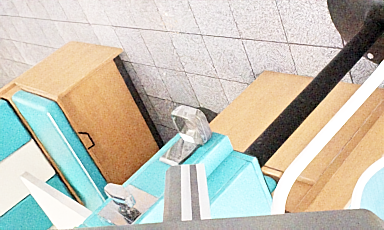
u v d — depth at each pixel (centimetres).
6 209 258.2
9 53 370.0
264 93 163.8
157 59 223.9
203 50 194.6
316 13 143.7
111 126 247.1
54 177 271.2
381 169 121.4
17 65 375.1
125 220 76.0
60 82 233.2
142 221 74.8
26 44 331.6
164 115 255.1
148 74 238.9
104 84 240.1
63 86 228.2
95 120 240.2
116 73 243.7
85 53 252.0
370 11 121.8
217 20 177.0
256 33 167.0
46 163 266.3
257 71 179.6
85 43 263.8
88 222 84.6
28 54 341.7
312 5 142.9
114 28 233.4
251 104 161.4
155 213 76.3
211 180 81.9
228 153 85.3
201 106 223.3
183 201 15.8
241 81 190.2
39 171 264.7
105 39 246.9
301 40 154.7
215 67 196.3
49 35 293.9
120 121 250.3
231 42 179.3
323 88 106.9
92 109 238.0
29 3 284.3
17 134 252.7
